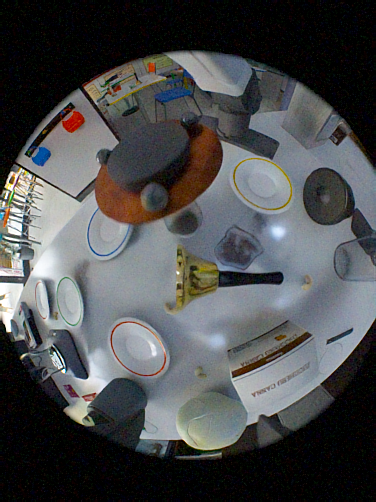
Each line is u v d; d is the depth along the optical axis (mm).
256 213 203
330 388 463
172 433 162
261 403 103
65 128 541
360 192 172
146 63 1138
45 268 255
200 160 74
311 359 103
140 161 67
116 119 1634
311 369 100
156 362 184
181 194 72
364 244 154
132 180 66
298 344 113
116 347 193
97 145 936
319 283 175
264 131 221
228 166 219
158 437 161
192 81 1403
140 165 67
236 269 197
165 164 64
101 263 227
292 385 101
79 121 569
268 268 191
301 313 174
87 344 213
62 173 908
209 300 197
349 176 181
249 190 201
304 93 95
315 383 143
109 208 79
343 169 185
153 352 190
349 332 142
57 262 248
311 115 126
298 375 102
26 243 1458
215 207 212
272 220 198
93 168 1143
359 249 164
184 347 192
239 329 186
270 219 199
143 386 189
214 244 205
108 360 203
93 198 250
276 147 202
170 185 74
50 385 184
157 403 181
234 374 122
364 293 150
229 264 199
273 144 204
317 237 184
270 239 196
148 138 70
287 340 132
